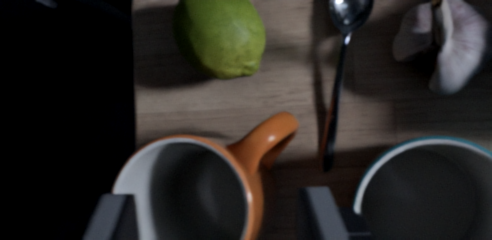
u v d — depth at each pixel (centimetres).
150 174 29.5
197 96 35.5
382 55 32.6
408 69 32.2
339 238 9.6
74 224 10.9
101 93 114.3
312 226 10.0
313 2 33.8
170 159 30.7
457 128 31.3
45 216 137.2
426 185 31.0
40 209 137.7
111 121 133.8
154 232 29.7
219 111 35.0
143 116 36.4
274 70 34.2
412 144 22.8
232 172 33.9
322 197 11.1
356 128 32.8
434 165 30.9
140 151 26.0
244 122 34.6
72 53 65.7
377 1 32.8
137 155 26.0
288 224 33.6
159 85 36.2
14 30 56.5
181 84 35.8
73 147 136.1
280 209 33.7
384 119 32.4
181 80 35.8
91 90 108.6
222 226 33.9
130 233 11.0
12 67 73.1
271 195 30.5
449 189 30.6
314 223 10.1
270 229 33.8
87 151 135.1
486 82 31.0
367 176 23.2
